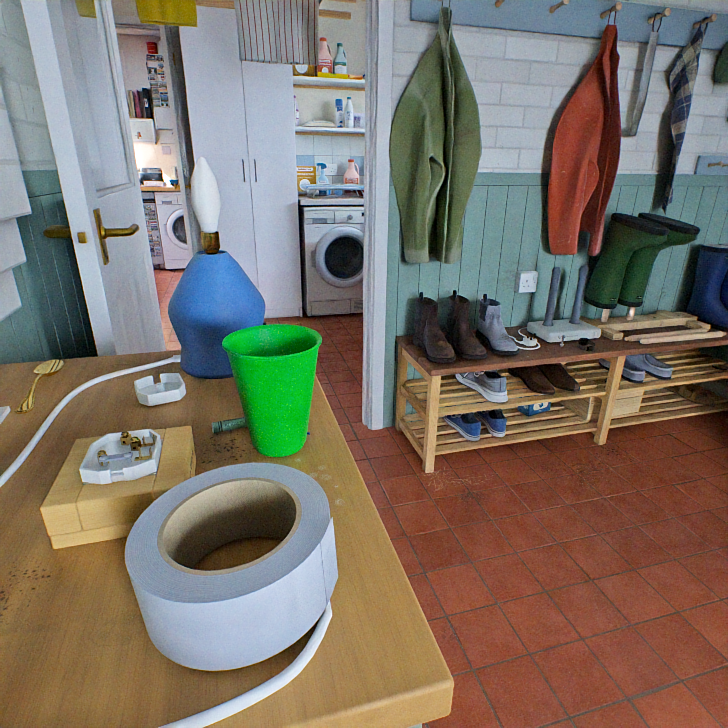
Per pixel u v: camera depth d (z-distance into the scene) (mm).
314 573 261
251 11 2447
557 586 1397
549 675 1151
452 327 1941
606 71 1763
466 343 1843
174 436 399
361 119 3774
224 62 3069
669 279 2373
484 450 2066
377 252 1904
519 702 1092
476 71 1765
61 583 302
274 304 3737
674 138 1970
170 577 244
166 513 289
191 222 3779
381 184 1811
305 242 3576
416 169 1776
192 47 2995
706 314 2246
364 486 398
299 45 2550
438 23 1672
